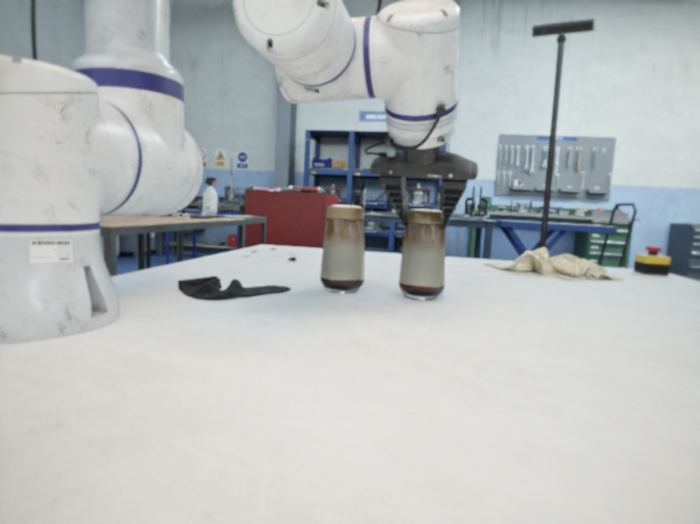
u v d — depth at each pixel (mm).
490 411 354
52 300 476
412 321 627
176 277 878
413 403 362
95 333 501
